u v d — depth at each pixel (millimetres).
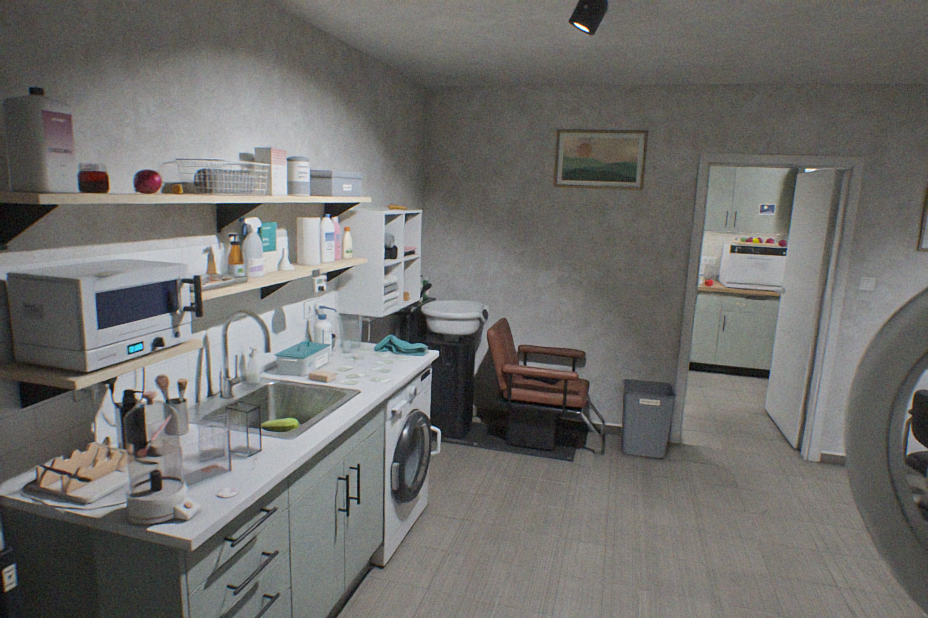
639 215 4089
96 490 1567
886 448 638
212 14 2151
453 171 4387
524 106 4169
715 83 3800
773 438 4430
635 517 3252
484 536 3017
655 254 4105
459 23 2700
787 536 3109
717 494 3541
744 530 3155
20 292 1466
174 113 2019
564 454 3997
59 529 1491
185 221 2116
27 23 1504
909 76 3338
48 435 1658
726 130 3850
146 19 1868
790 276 4650
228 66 2261
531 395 3888
